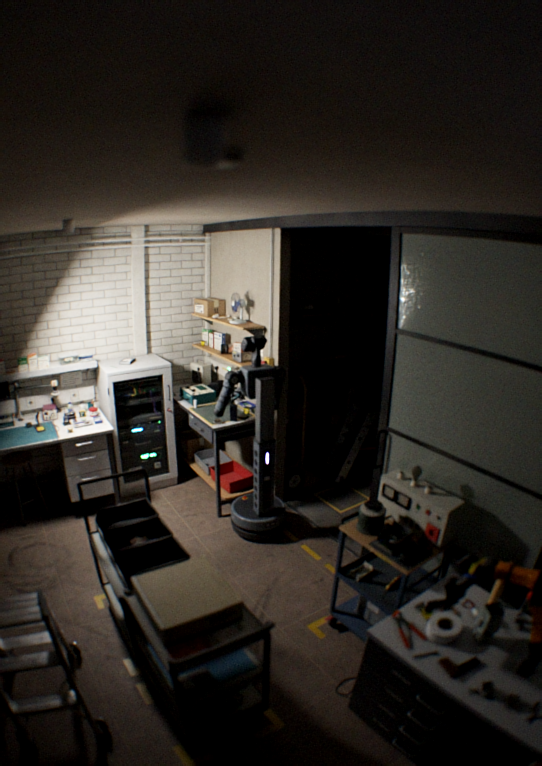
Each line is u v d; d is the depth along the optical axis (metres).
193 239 4.207
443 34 0.320
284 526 3.647
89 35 0.329
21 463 3.286
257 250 3.592
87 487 3.541
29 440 3.208
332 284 5.321
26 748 1.377
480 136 0.671
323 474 4.539
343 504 3.979
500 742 1.047
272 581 2.971
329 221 2.727
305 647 2.358
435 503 2.083
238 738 1.699
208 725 1.634
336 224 2.679
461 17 0.274
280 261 3.362
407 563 1.966
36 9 0.244
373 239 5.510
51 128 0.648
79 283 3.707
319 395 5.465
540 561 1.770
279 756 1.589
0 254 3.210
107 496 3.977
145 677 2.057
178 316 4.345
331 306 5.398
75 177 1.182
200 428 3.718
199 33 0.364
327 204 2.215
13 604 1.600
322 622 2.567
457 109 0.553
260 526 3.359
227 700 1.800
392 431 2.586
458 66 0.394
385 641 1.589
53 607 2.495
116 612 2.357
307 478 4.440
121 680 2.006
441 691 1.308
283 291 3.450
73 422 3.619
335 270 5.290
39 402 3.720
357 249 5.403
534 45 0.281
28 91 0.447
